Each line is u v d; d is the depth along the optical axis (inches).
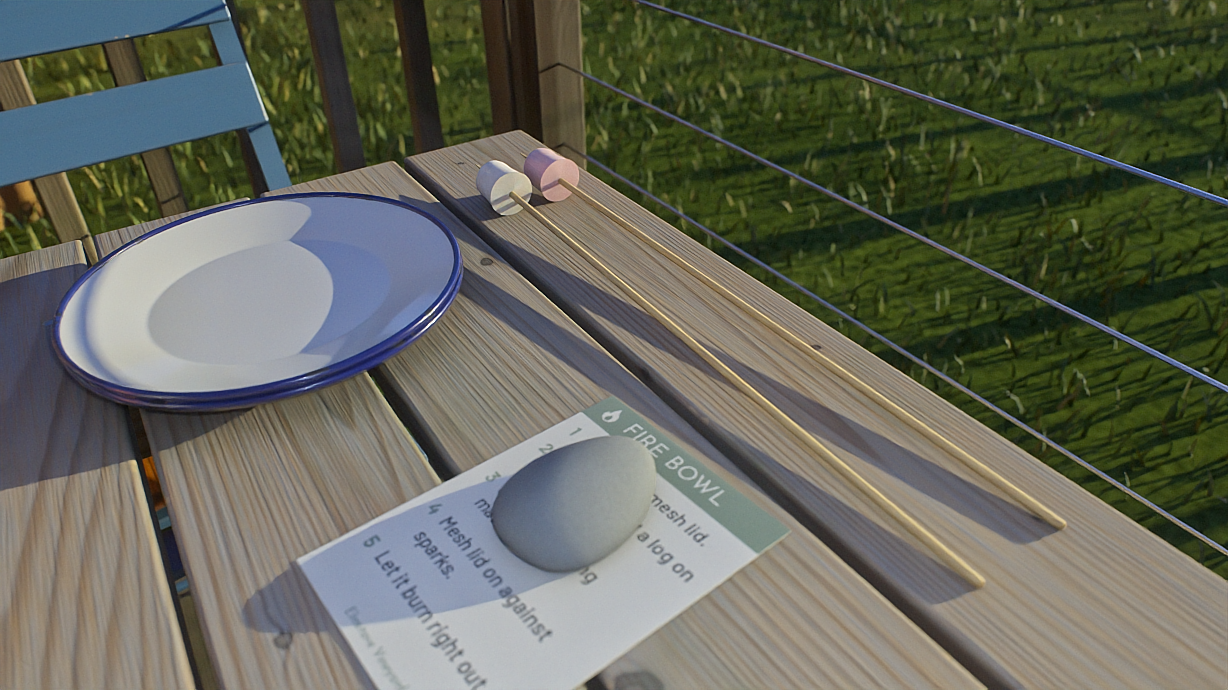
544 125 43.60
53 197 36.41
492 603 11.25
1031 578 11.40
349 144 42.59
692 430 14.08
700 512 12.52
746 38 30.09
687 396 14.82
